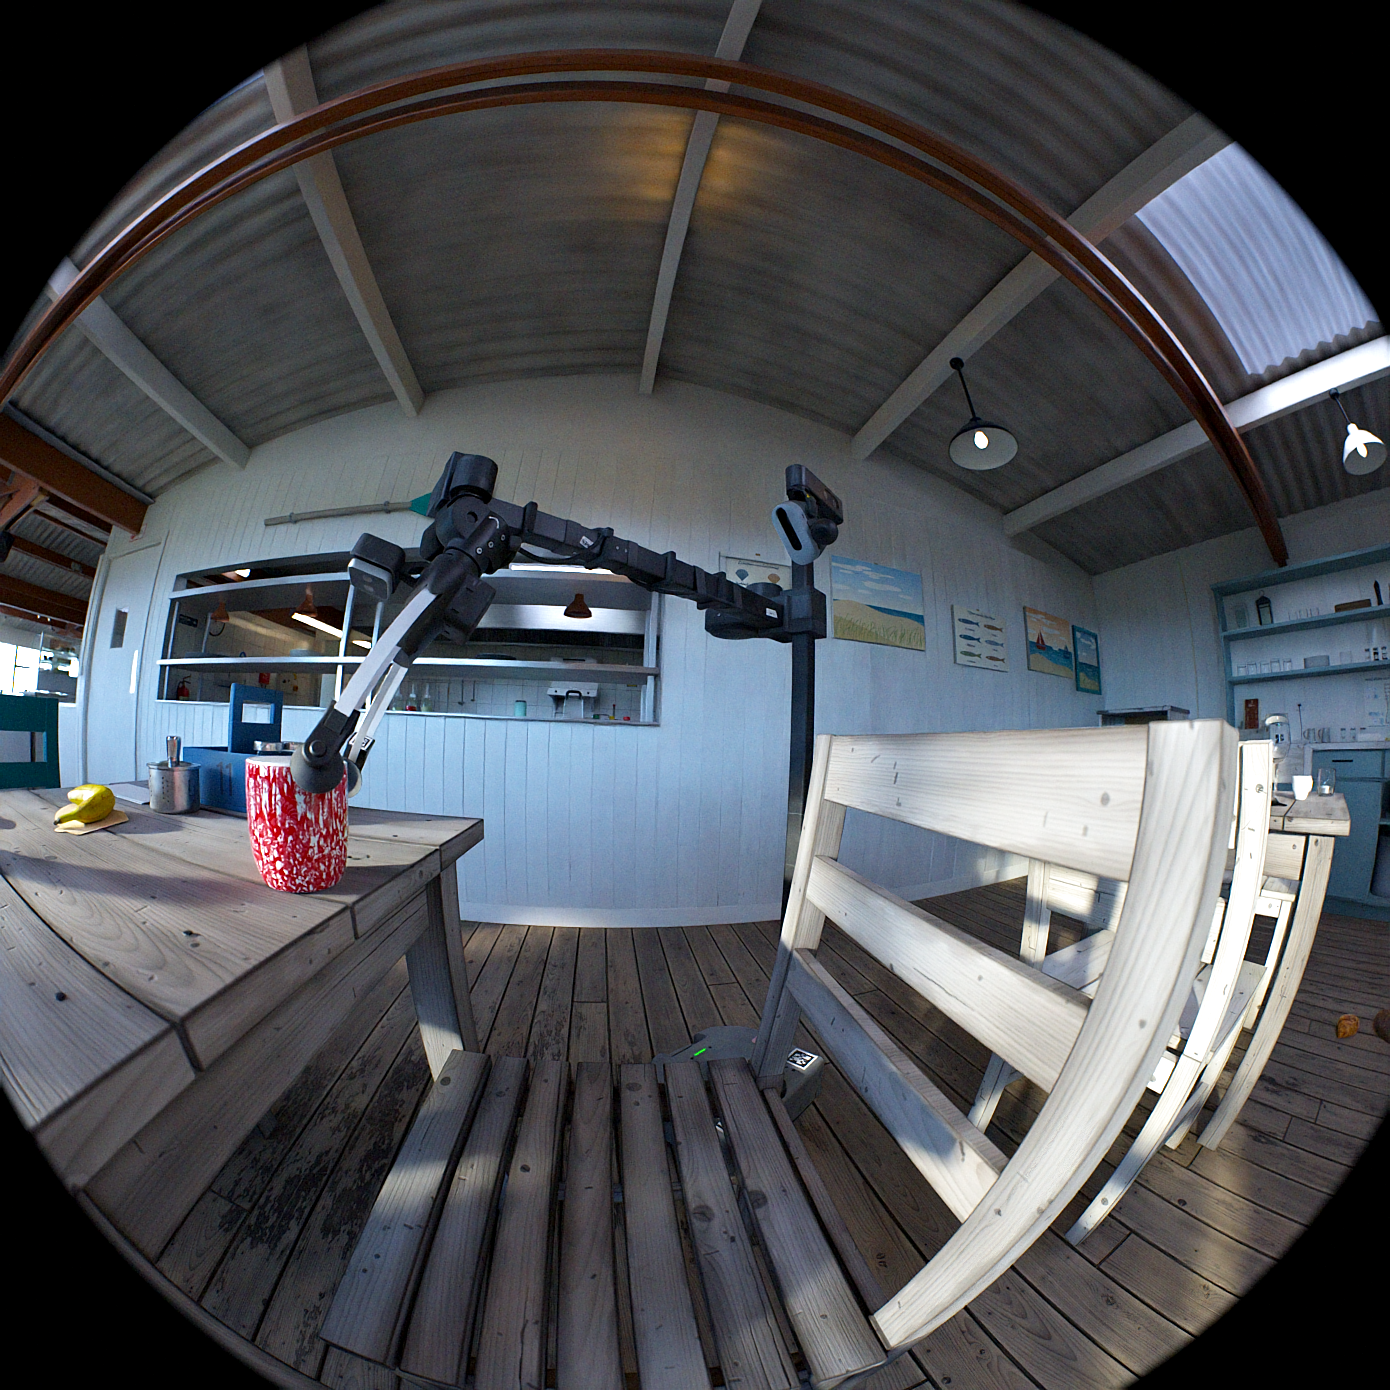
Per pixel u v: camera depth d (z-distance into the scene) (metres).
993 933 1.672
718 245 1.151
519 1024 1.069
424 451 1.761
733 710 2.054
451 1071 0.378
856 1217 0.441
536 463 1.890
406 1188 0.188
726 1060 0.475
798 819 0.862
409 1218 0.156
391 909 0.279
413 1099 0.648
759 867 2.055
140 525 1.188
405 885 0.309
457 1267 0.124
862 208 0.832
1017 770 0.211
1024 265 0.770
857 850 2.171
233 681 2.993
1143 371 0.932
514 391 1.867
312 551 1.619
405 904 0.394
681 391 2.064
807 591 0.855
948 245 0.863
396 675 0.359
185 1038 0.061
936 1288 0.087
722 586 0.721
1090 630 2.742
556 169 0.674
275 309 0.742
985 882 2.367
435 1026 0.443
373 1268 0.088
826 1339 0.086
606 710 5.553
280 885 0.204
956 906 2.080
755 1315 0.118
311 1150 0.368
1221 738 0.091
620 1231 0.426
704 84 0.364
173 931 0.106
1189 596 1.877
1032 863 0.613
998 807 0.221
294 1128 0.397
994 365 1.402
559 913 1.845
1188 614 1.896
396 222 0.665
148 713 1.287
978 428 1.212
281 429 1.493
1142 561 2.261
